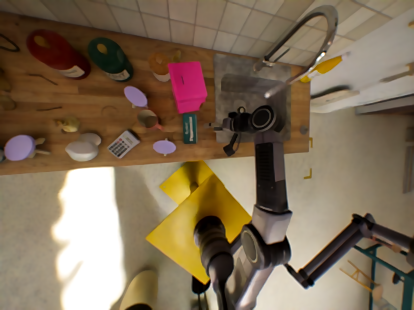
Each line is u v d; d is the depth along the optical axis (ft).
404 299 6.416
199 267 2.384
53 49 1.205
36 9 1.286
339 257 1.137
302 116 2.546
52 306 3.976
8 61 1.331
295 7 1.368
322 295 7.851
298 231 6.878
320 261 1.106
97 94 1.566
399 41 1.952
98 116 1.584
